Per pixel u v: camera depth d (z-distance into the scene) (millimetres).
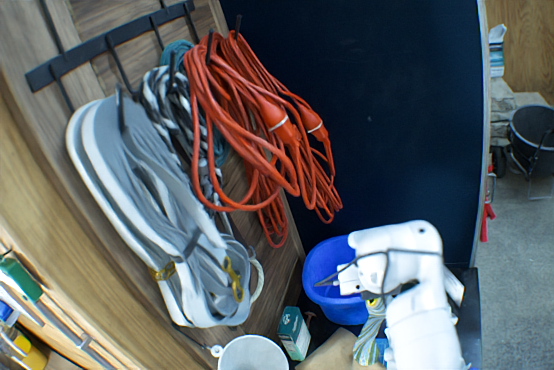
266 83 725
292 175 518
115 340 490
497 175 2395
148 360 551
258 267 763
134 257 506
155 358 568
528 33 2735
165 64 529
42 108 363
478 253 1979
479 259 1939
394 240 370
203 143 552
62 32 381
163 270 503
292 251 1111
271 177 643
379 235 381
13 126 355
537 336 1359
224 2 745
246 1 729
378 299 657
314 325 1024
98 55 446
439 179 856
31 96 346
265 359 694
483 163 782
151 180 490
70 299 424
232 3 741
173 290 529
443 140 786
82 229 455
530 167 1988
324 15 698
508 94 2445
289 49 776
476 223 899
